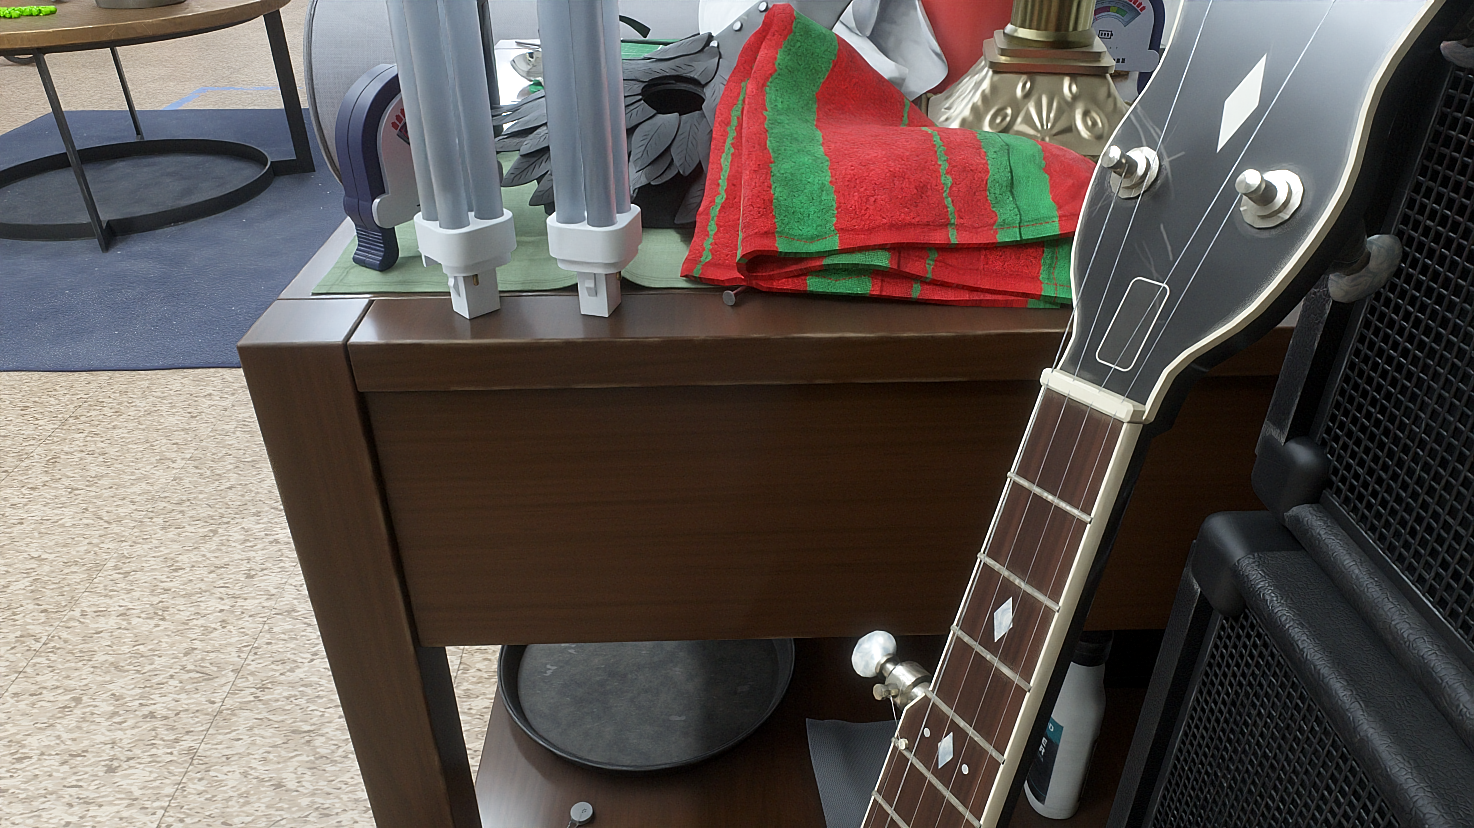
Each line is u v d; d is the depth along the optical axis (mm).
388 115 440
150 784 918
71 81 3384
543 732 786
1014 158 444
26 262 1986
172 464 1373
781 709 811
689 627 499
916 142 448
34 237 2081
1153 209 271
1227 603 384
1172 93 275
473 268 405
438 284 453
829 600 493
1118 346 270
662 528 466
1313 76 244
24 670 1042
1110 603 500
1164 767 453
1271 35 255
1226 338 250
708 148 502
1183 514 472
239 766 935
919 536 474
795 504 462
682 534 469
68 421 1472
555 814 726
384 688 506
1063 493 274
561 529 465
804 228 427
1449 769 289
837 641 878
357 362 410
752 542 472
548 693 821
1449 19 231
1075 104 568
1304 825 347
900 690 326
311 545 458
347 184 454
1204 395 438
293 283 457
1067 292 426
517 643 501
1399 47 229
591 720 796
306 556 461
